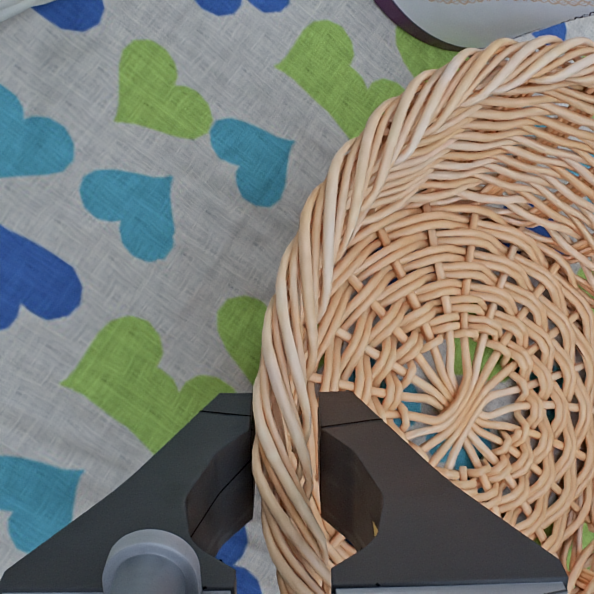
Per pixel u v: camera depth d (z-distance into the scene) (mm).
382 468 180
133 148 271
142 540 135
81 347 259
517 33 296
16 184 254
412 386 310
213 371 277
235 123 288
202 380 275
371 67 315
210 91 285
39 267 255
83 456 256
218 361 278
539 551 151
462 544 153
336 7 310
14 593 142
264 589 278
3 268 250
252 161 290
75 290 259
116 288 265
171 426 269
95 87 268
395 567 147
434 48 328
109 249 265
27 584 143
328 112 305
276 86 296
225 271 282
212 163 283
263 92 294
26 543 246
